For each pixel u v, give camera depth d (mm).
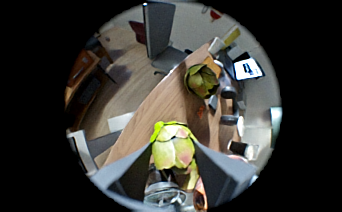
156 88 170
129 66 849
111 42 761
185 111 185
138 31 643
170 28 357
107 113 665
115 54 783
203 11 303
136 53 916
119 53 810
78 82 235
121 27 835
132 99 808
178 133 89
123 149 121
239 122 268
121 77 790
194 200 65
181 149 74
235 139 258
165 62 517
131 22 454
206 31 556
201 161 56
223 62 326
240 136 284
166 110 169
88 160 107
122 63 815
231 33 224
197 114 196
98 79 532
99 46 397
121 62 811
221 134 221
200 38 707
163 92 174
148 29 213
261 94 264
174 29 732
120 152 116
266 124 175
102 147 242
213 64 229
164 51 542
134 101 813
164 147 74
